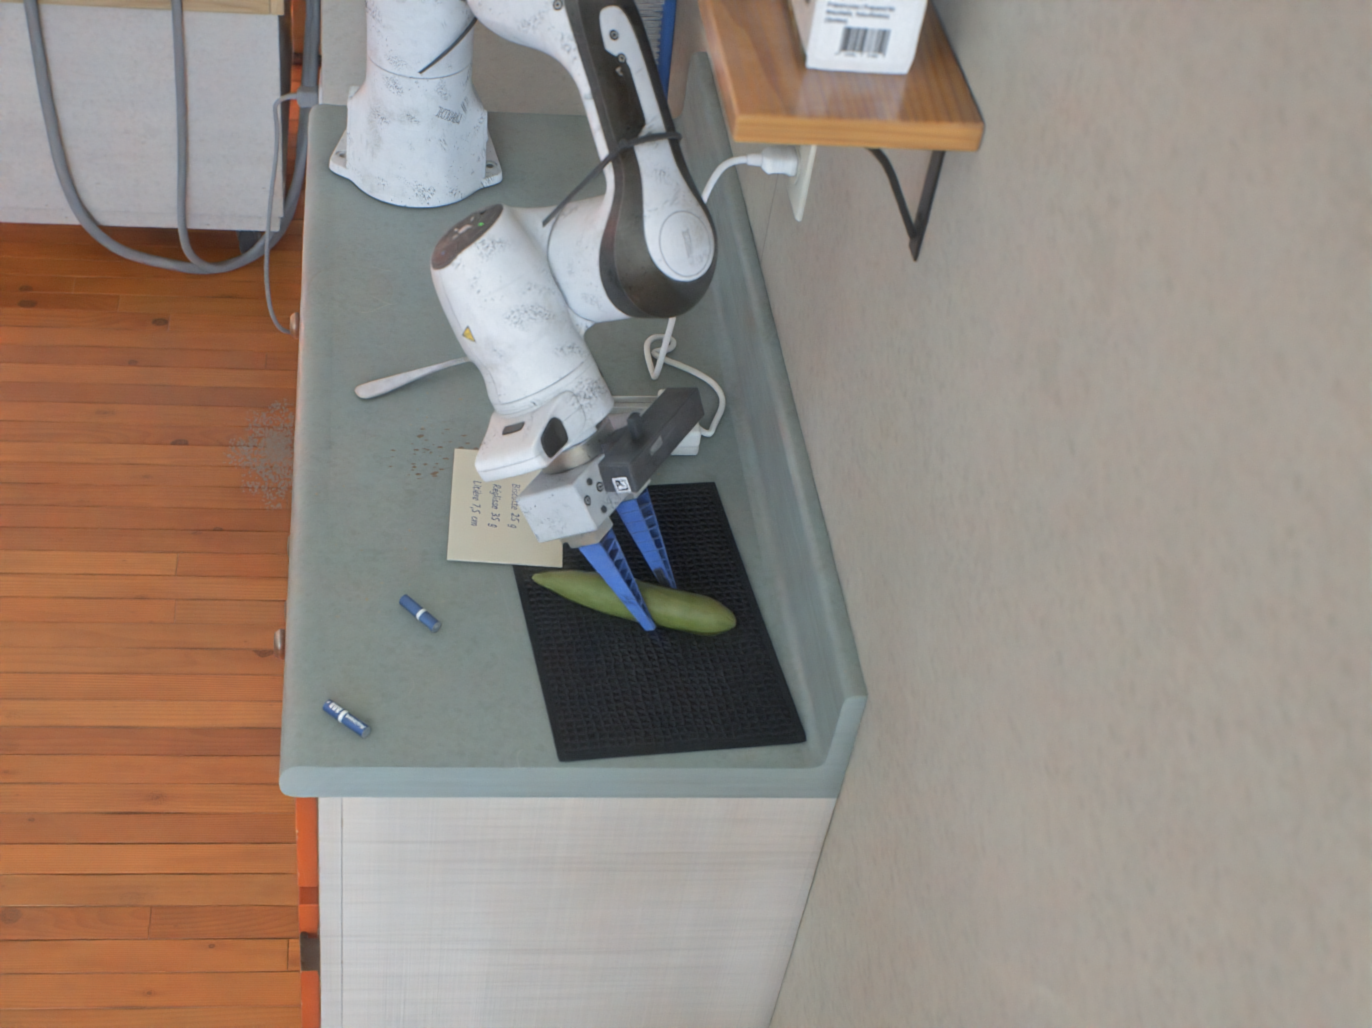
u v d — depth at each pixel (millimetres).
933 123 1158
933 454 1266
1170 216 899
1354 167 733
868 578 1425
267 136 3098
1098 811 980
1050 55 1057
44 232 3354
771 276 1769
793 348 1677
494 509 1654
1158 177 913
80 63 2982
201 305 3243
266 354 3171
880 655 1391
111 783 2491
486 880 1554
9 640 2653
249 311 3243
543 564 1610
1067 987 1021
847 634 1465
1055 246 1047
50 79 2998
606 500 1468
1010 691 1114
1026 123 1094
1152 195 919
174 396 3064
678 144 1398
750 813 1514
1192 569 872
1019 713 1098
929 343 1277
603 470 1415
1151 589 917
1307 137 769
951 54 1222
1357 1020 726
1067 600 1025
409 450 1707
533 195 2023
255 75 3018
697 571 1624
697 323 1885
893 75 1195
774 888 1591
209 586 2764
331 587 1574
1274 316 796
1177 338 890
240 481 2932
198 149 3107
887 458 1376
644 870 1560
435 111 1922
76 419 3002
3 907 2336
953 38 1231
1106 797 970
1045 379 1061
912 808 1308
